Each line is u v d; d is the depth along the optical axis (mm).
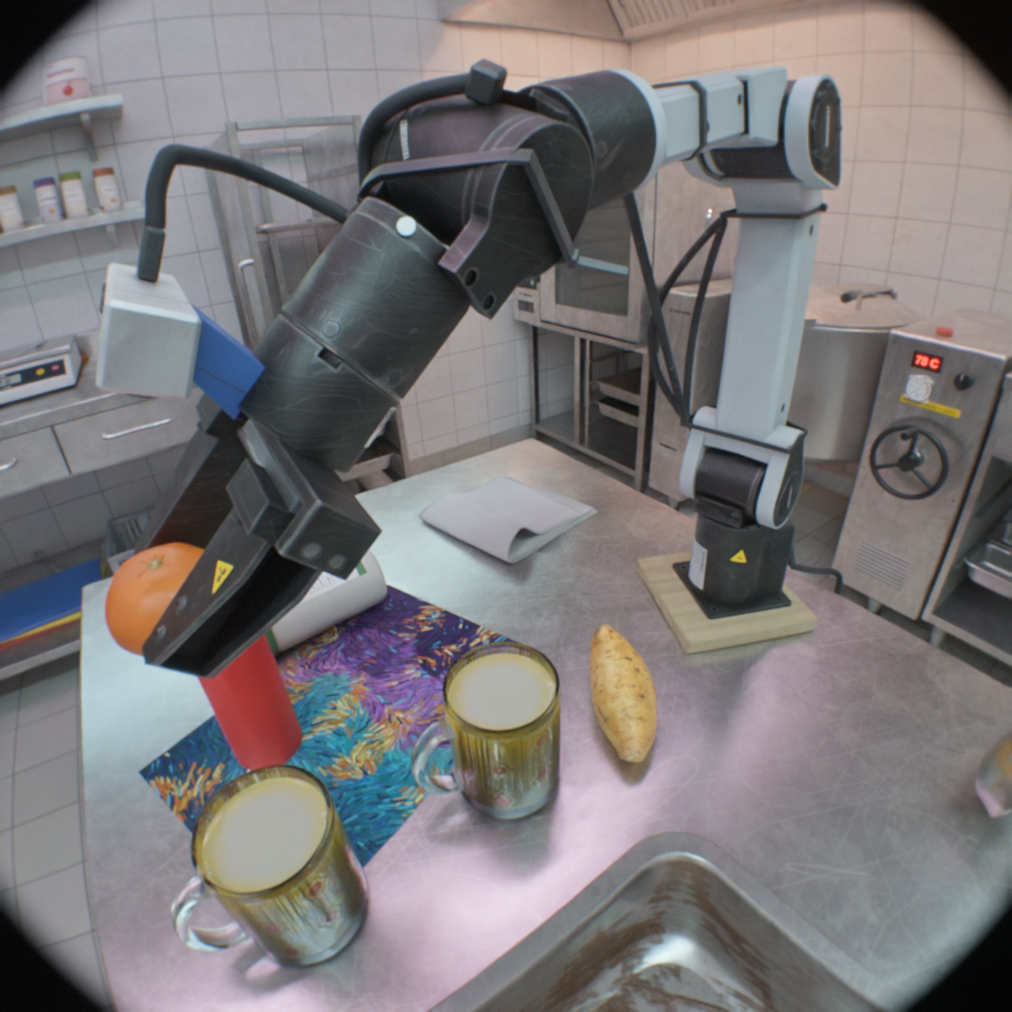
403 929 323
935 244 1839
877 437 1502
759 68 295
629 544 675
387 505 794
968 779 373
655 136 240
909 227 1894
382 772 424
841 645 508
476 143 185
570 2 2301
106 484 2089
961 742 401
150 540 239
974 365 1277
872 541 1663
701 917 297
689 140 268
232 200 1682
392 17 1991
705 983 284
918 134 1743
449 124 192
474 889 344
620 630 548
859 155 1946
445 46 2145
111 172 1640
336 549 173
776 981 259
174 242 1914
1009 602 1528
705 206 2079
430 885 348
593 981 286
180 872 354
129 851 365
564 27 2338
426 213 210
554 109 202
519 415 3116
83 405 1381
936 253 1847
